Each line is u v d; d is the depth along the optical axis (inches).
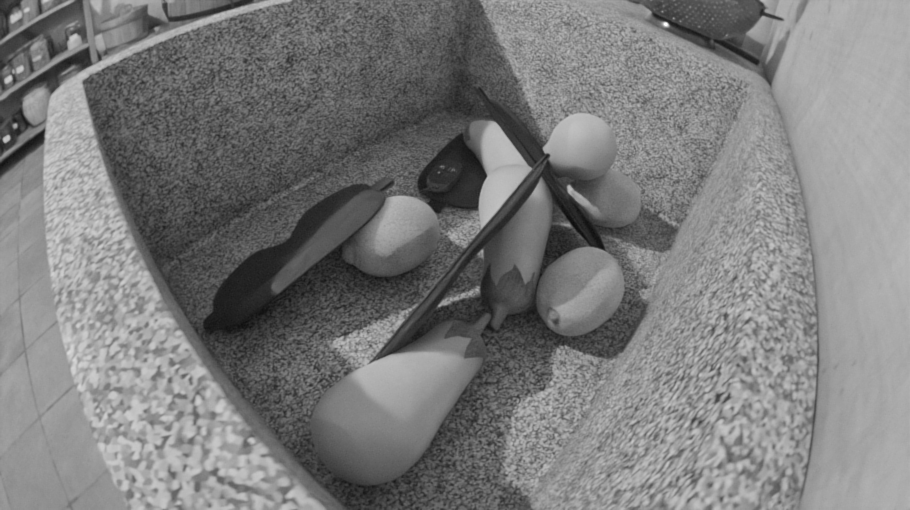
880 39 3.77
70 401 24.92
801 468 2.51
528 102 22.71
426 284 15.63
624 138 20.18
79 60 58.12
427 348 11.12
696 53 15.91
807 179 7.19
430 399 9.89
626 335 14.93
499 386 12.93
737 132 13.73
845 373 3.05
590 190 18.03
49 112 5.84
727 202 9.22
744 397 3.13
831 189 5.51
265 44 13.23
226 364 11.81
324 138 18.83
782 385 3.24
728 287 5.37
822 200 5.87
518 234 14.46
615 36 17.40
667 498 2.90
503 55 21.94
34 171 49.53
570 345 14.41
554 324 13.38
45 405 23.02
